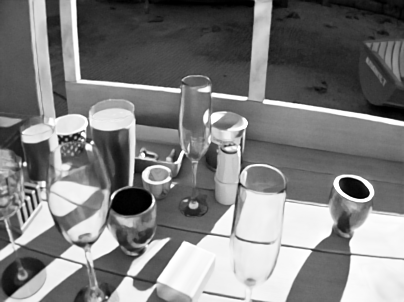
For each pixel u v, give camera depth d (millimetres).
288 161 843
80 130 795
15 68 911
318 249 608
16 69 912
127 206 607
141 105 938
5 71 921
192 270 523
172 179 766
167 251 595
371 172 817
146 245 596
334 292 529
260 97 871
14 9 839
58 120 838
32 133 694
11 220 586
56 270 540
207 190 738
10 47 887
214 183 760
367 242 620
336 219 611
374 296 517
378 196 739
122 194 591
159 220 656
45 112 984
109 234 619
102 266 558
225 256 591
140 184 745
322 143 884
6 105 967
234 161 667
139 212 612
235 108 893
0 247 565
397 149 848
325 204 713
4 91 949
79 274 539
